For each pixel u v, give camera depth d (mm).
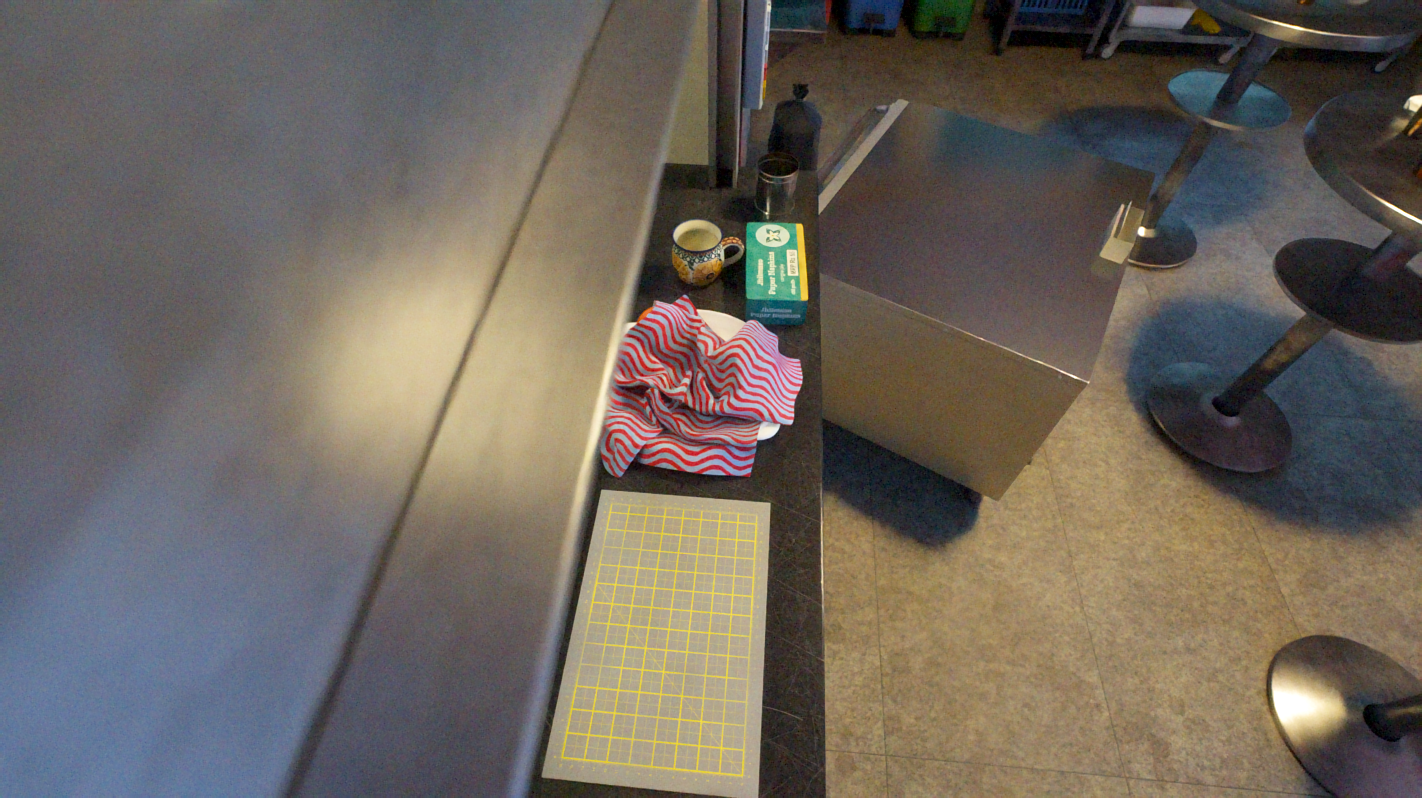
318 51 75
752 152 3196
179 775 80
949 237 1707
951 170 1885
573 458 137
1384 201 1376
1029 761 1626
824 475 2118
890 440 1949
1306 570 1924
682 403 987
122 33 52
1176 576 1913
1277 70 3710
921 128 2016
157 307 57
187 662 80
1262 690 1725
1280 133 3321
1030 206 1787
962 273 1625
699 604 827
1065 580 1906
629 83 228
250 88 65
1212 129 2398
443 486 133
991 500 2063
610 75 231
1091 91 3563
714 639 801
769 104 3463
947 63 3741
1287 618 1839
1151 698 1713
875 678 1746
